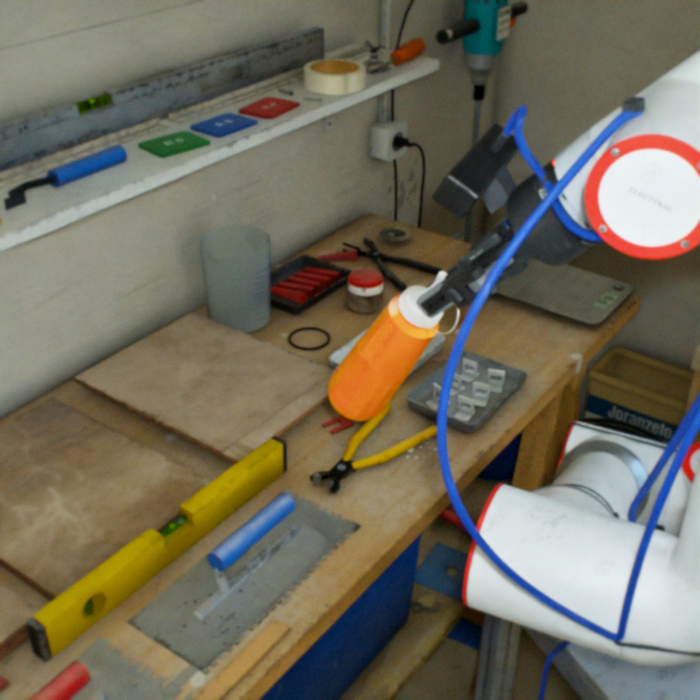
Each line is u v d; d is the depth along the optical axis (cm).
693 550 73.6
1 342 133.7
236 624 104.6
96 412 138.2
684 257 219.7
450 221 233.2
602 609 78.4
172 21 140.1
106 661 100.2
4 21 118.0
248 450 126.5
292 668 139.3
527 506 83.7
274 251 178.7
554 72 219.3
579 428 123.9
